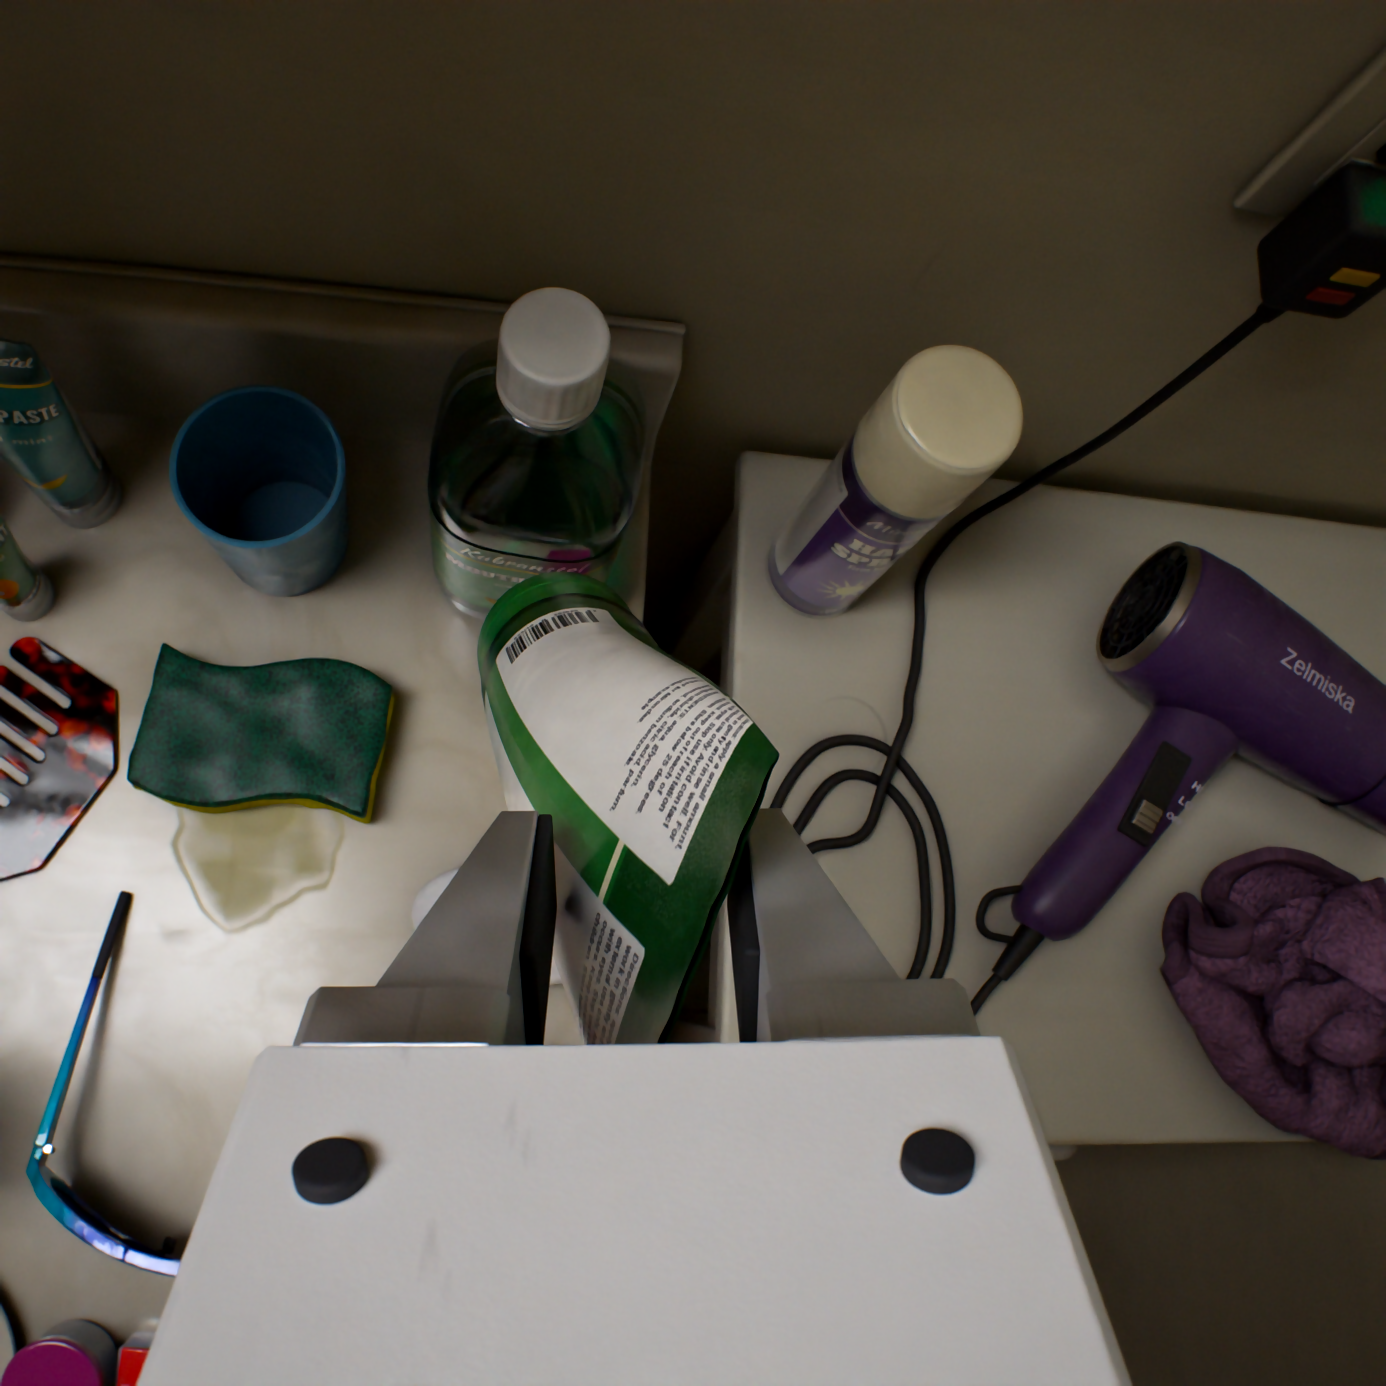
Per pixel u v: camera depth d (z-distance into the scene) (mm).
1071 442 680
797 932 152
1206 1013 646
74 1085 552
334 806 571
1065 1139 647
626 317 564
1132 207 467
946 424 476
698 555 897
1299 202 447
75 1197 537
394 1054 115
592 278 537
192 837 581
